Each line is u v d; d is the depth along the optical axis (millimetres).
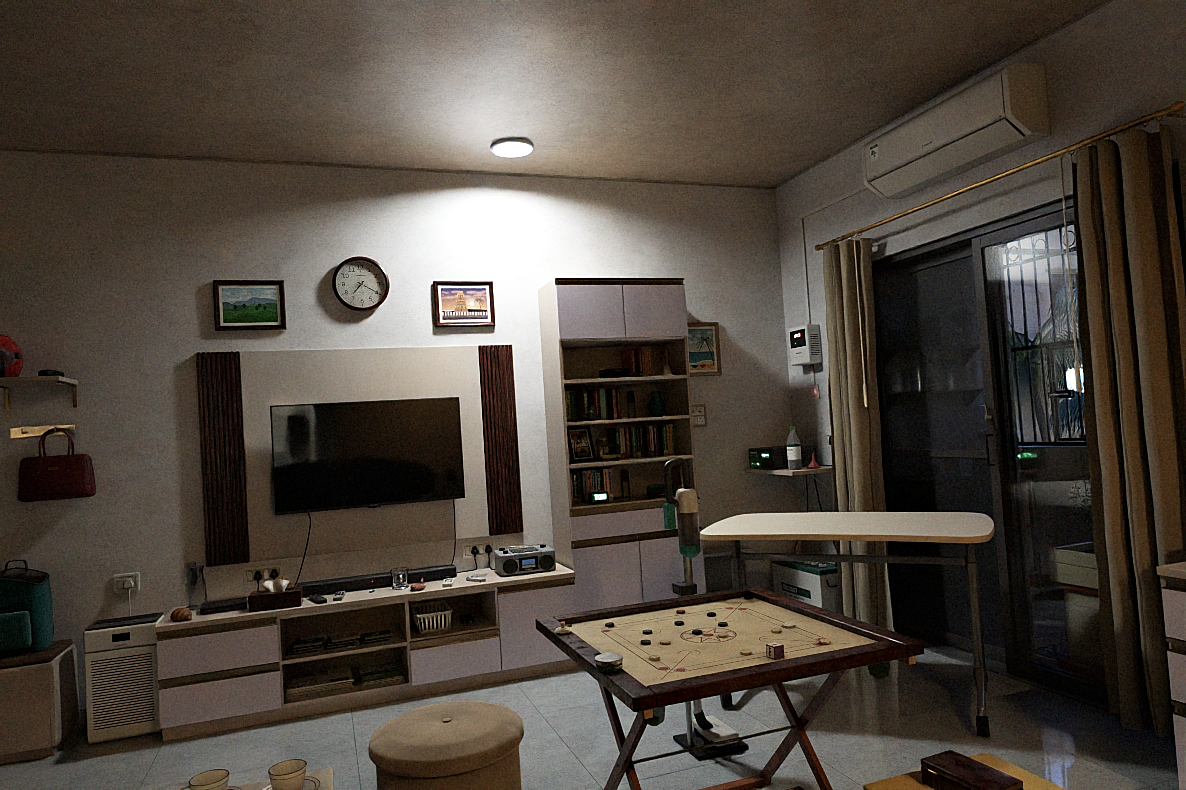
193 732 3459
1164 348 2681
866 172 3943
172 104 3324
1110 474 2814
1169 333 2701
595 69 3250
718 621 2492
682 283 4434
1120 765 2633
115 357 3772
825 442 4722
